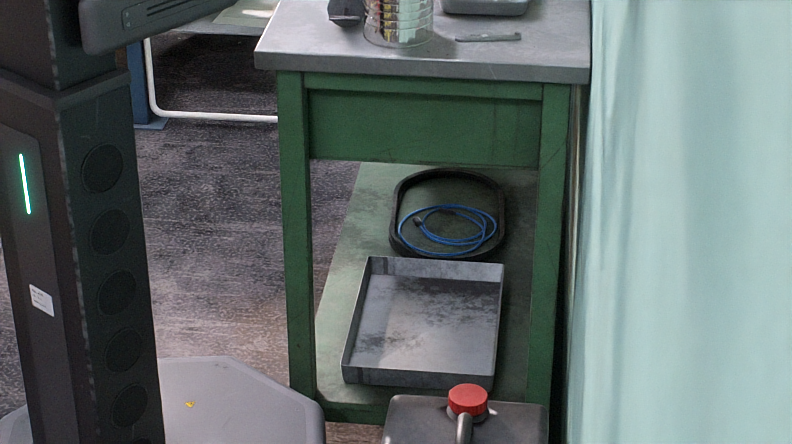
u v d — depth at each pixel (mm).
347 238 2830
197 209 3311
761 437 393
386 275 2704
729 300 472
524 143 2136
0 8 1698
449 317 2581
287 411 2228
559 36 2082
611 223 1246
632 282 939
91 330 1838
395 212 2873
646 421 768
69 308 1833
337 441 2567
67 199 1736
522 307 2613
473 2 2138
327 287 2672
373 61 2023
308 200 2196
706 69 579
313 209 3311
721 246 500
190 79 3953
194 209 3311
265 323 2898
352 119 2149
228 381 2296
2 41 1724
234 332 2869
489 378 2364
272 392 2271
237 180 3435
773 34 412
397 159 2174
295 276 2248
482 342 2512
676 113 698
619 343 1039
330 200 3349
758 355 406
